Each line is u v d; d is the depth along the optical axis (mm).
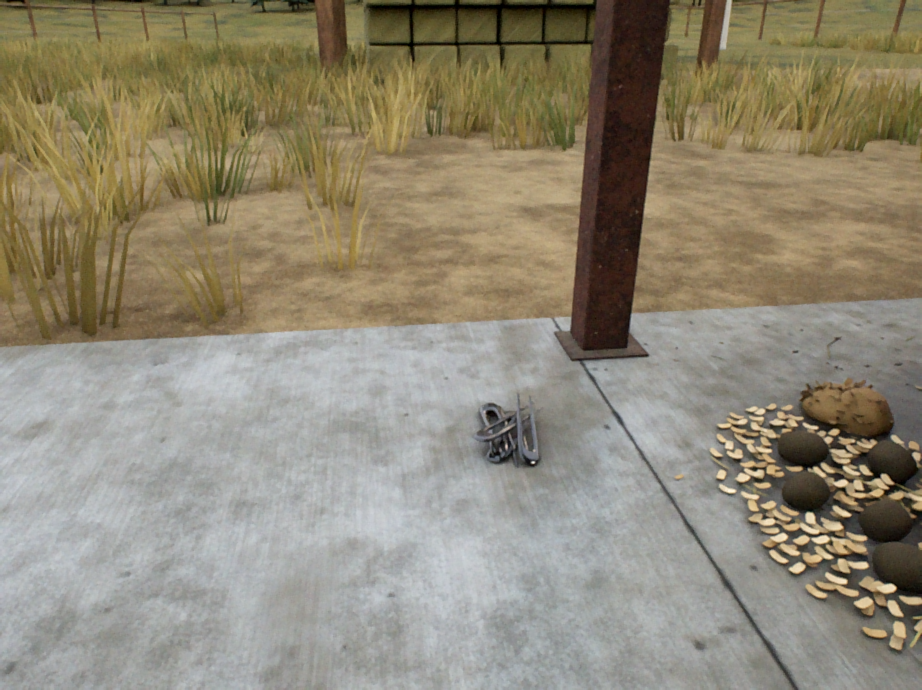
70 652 673
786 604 724
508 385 1165
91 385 1173
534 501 882
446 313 1459
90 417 1077
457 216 2194
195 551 801
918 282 1618
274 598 735
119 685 639
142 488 911
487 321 1416
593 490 902
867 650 670
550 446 997
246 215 2219
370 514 860
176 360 1259
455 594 739
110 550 804
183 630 697
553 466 952
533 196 2442
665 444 1000
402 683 640
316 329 1386
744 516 853
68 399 1129
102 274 1699
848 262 1755
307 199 2266
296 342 1327
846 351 1279
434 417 1072
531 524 842
